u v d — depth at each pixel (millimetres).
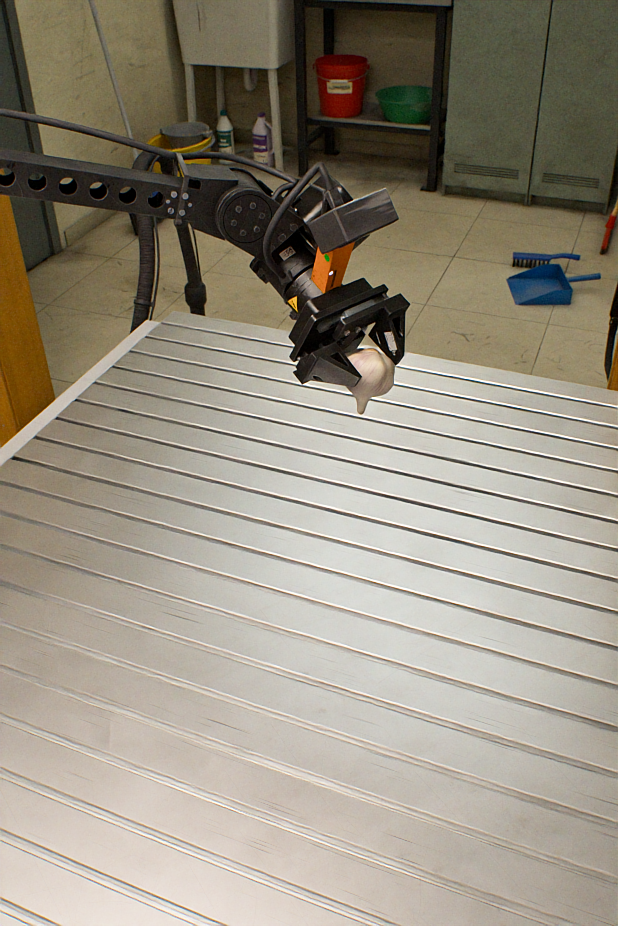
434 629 995
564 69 3569
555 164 3807
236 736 886
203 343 1533
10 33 3122
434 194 4116
